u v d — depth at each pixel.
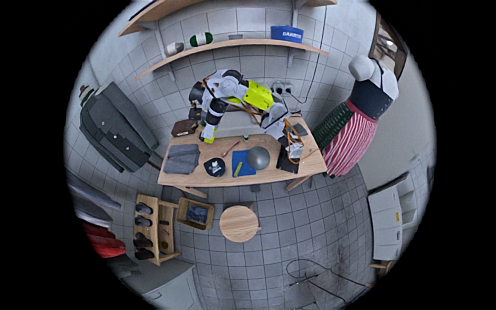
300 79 0.601
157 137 0.916
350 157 0.527
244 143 0.658
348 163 0.555
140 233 0.447
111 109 0.232
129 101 0.335
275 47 0.427
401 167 0.384
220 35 0.348
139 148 0.496
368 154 1.033
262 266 0.668
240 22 0.297
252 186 1.191
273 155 0.603
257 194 1.171
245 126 0.625
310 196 1.106
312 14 0.209
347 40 0.272
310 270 0.542
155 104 0.605
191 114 0.296
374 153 0.907
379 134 0.794
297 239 0.828
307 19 0.247
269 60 0.498
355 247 0.534
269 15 0.262
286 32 0.254
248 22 0.300
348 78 0.526
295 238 0.839
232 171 0.552
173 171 0.520
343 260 0.482
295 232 0.881
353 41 0.256
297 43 0.279
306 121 0.962
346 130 0.465
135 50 0.214
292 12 0.228
